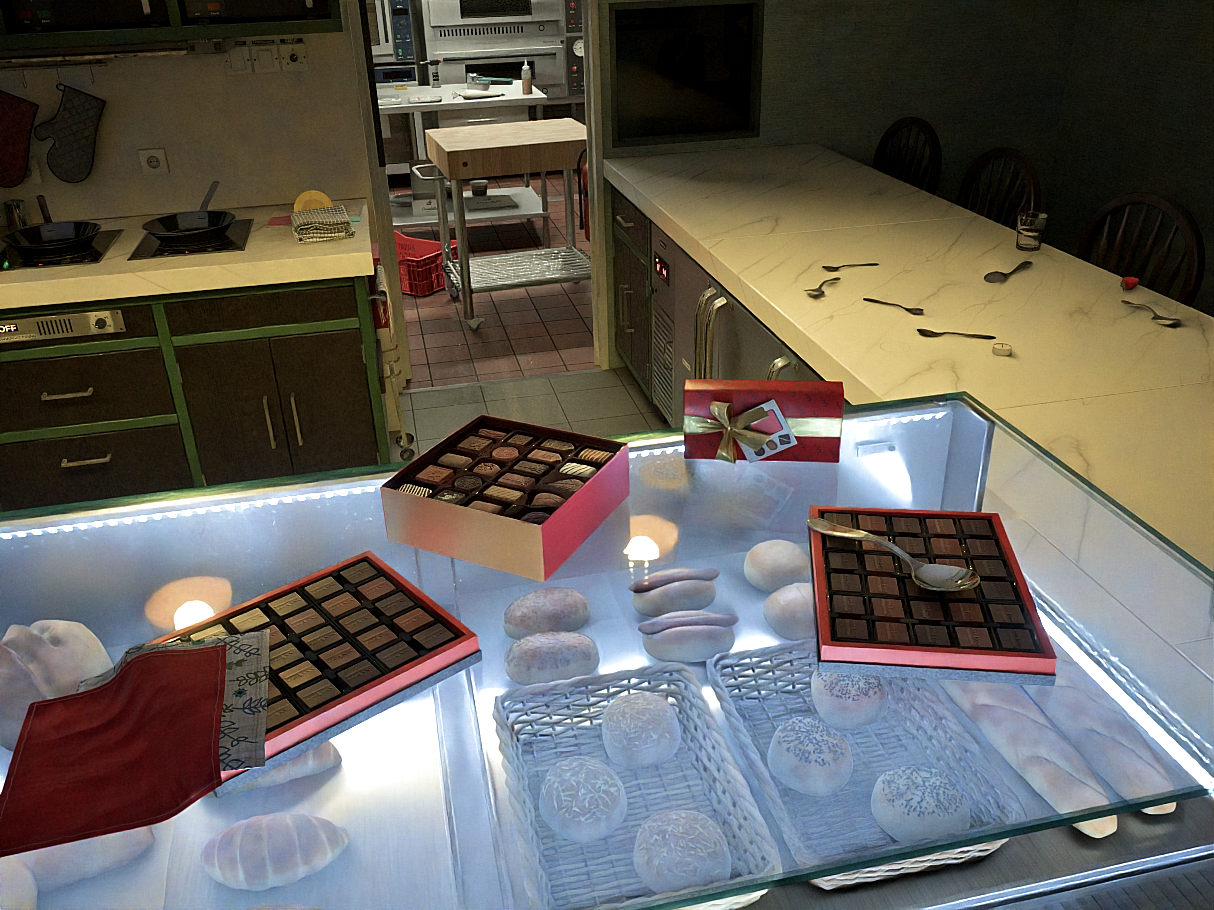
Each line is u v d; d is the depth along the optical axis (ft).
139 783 2.666
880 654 2.946
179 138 11.394
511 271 17.236
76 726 2.871
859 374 6.986
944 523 3.546
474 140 15.984
